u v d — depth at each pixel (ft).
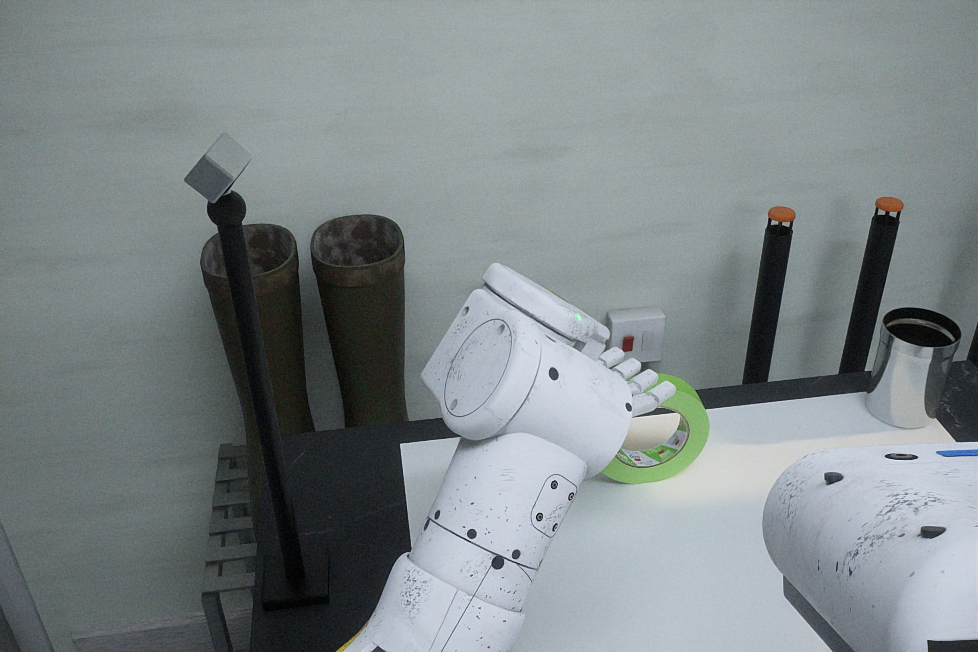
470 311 2.043
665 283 4.983
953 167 4.865
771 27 4.321
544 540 1.895
